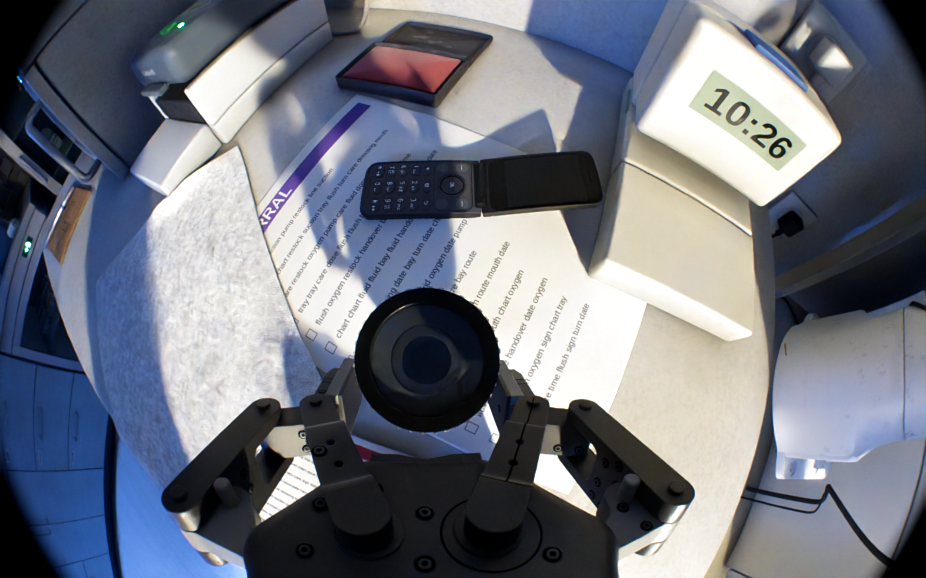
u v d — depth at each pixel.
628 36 0.246
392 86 0.227
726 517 0.151
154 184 0.173
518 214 0.212
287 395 0.164
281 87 0.248
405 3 0.296
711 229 0.186
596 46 0.278
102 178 0.213
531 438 0.079
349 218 0.205
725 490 0.158
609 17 0.234
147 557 0.564
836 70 0.078
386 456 0.077
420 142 0.227
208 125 0.197
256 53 0.192
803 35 0.088
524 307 0.193
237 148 0.218
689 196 0.197
